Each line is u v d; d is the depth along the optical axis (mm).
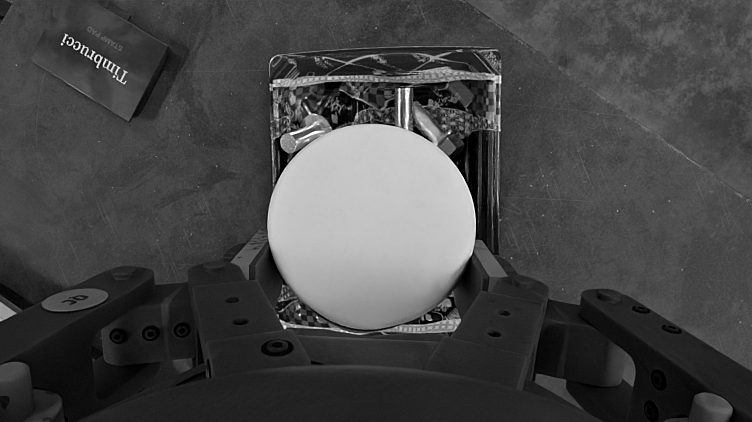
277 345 65
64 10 432
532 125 412
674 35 1129
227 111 438
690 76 1133
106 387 99
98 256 464
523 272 423
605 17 1142
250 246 136
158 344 108
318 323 428
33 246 470
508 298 94
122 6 440
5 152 465
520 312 88
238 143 440
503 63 410
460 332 79
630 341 94
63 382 84
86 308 91
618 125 404
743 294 405
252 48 431
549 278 421
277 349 65
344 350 83
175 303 107
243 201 444
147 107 446
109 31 429
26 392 71
